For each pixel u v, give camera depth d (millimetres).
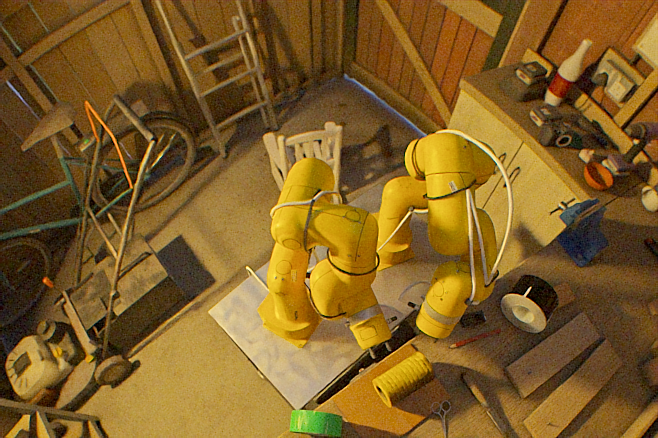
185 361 1806
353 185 1864
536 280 786
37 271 1834
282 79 1749
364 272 566
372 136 1888
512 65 976
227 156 1855
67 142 1306
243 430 1790
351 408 893
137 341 1810
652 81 677
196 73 1330
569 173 946
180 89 1446
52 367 1499
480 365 906
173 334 1813
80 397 1714
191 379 1801
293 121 1892
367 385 896
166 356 1807
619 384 908
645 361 912
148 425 1788
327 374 933
